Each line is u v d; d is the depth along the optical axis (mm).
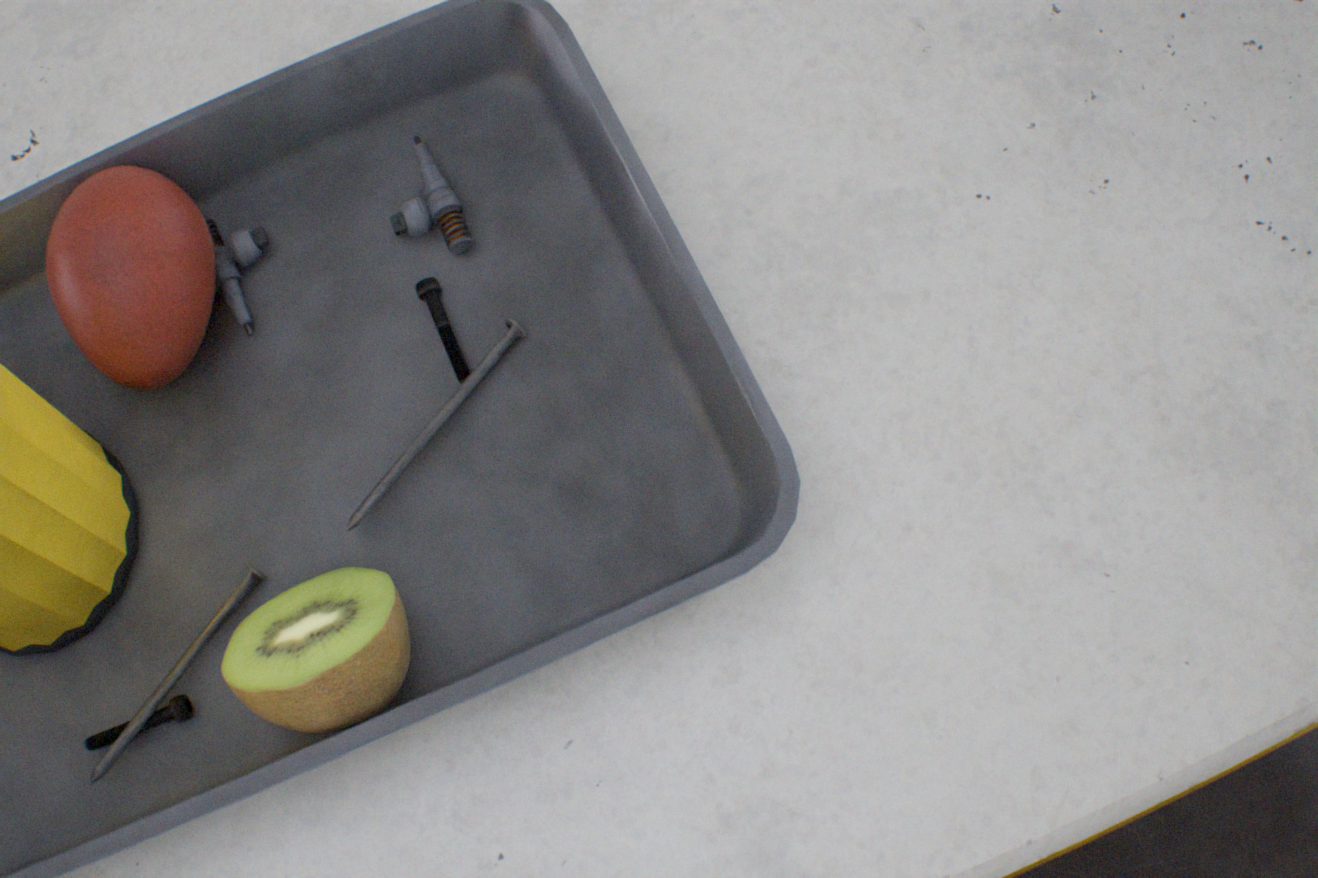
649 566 422
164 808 394
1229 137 477
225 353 445
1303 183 472
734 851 398
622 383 441
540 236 458
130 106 481
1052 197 468
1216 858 1908
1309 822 1921
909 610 422
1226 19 495
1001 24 492
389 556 423
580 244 457
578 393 440
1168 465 437
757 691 414
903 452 438
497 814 402
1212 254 462
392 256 456
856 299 455
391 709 405
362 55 438
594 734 409
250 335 441
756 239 462
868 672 415
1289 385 446
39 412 360
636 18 491
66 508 369
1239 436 440
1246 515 431
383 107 465
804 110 478
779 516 385
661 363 443
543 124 471
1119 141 476
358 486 430
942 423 441
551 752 408
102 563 402
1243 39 492
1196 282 458
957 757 407
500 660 410
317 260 455
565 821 401
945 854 398
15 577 355
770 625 420
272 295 451
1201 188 470
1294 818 1924
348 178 465
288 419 437
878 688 414
